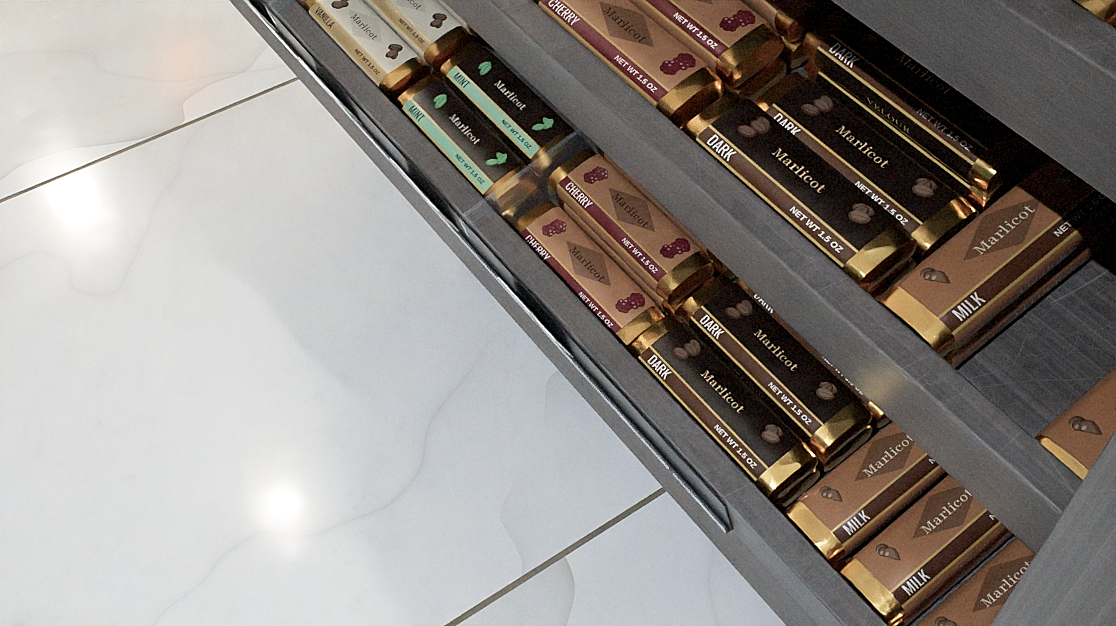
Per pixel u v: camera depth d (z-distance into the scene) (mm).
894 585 575
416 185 788
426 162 764
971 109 534
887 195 543
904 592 573
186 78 1287
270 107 1260
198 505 961
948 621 579
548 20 614
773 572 635
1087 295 518
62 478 976
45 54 1310
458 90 795
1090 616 411
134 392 1030
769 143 548
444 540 943
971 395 469
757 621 903
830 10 592
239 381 1038
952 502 588
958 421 466
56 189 1181
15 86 1276
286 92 1275
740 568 701
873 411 642
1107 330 509
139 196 1176
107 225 1152
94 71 1293
